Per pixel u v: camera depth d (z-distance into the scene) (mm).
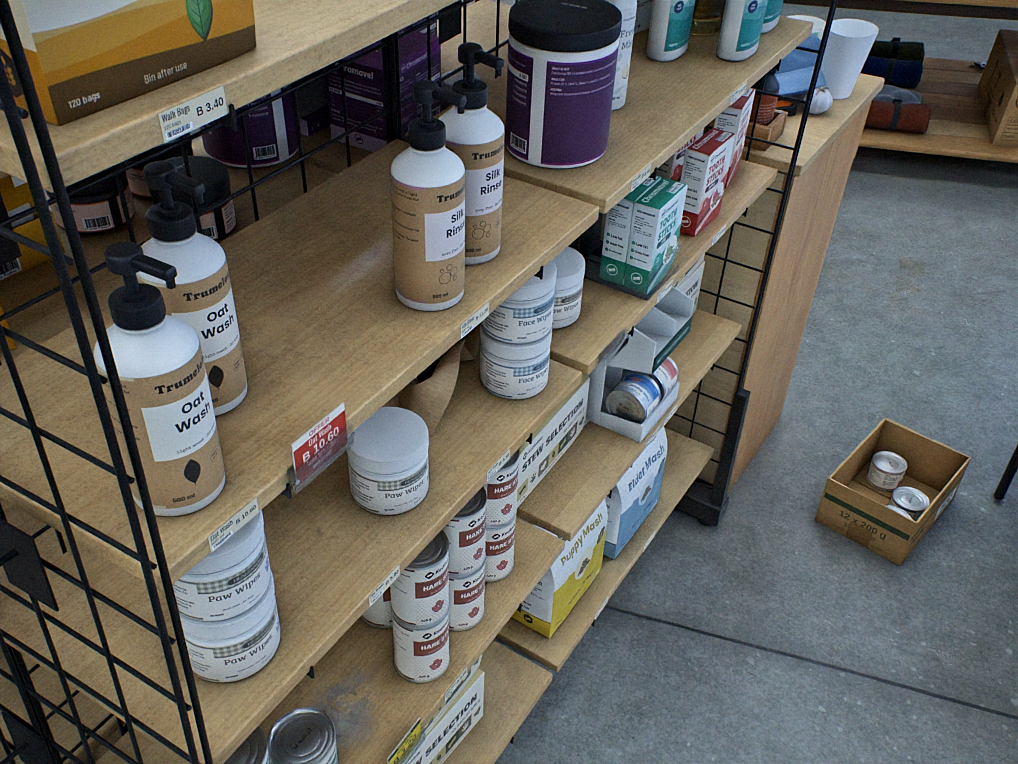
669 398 1748
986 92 3694
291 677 961
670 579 2181
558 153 1220
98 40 568
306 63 675
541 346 1233
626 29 1301
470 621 1389
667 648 2046
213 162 1239
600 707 1940
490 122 989
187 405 727
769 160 1815
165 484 759
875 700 1977
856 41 1912
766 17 1558
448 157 925
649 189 1414
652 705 1947
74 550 748
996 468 2476
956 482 2310
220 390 857
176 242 783
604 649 2039
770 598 2151
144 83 601
